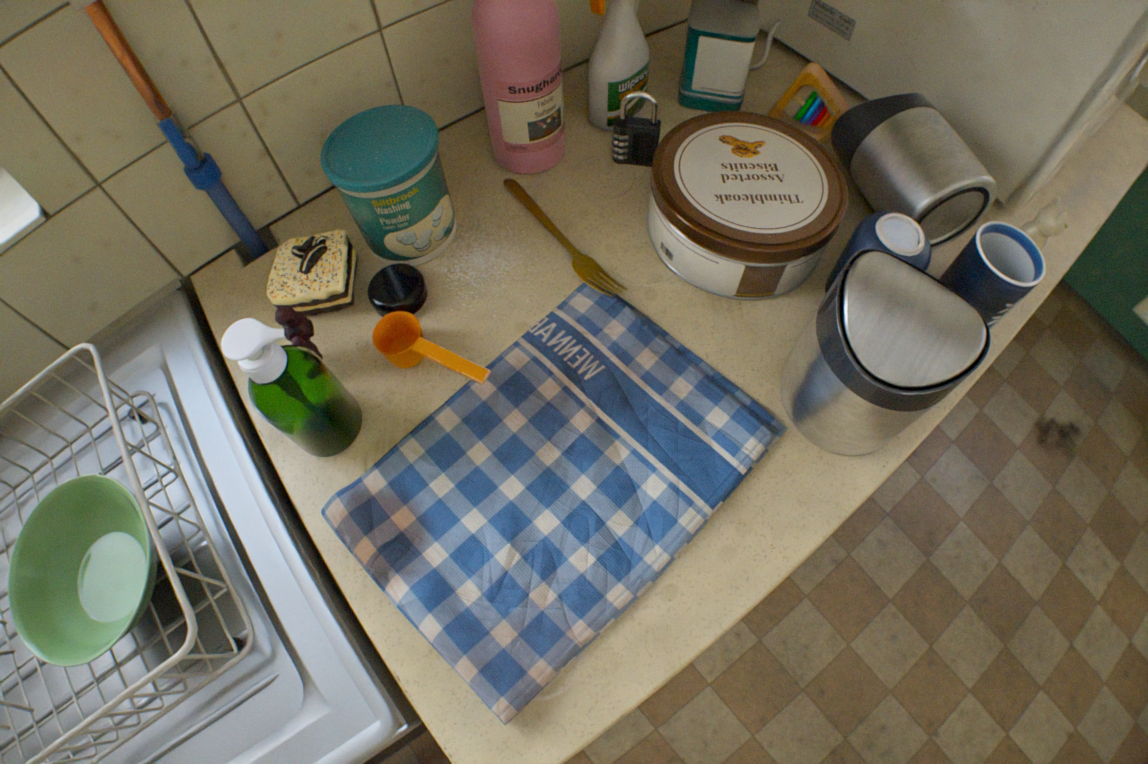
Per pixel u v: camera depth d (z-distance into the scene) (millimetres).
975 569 1288
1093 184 652
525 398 505
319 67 509
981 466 1409
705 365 521
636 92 556
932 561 1302
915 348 365
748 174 526
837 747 1121
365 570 436
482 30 474
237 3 410
